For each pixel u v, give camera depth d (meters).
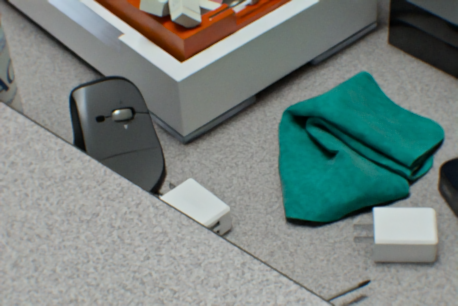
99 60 0.991
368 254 0.842
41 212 0.640
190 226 0.627
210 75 0.916
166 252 0.614
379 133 0.901
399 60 1.005
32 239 0.626
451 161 0.879
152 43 0.931
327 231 0.861
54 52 1.040
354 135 0.904
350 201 0.861
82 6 0.985
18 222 0.636
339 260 0.840
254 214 0.878
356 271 0.831
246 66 0.942
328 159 0.904
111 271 0.606
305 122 0.939
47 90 1.001
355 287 0.803
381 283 0.822
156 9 0.908
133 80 0.957
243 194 0.895
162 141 0.945
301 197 0.869
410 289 0.816
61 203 0.645
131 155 0.894
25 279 0.605
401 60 1.005
